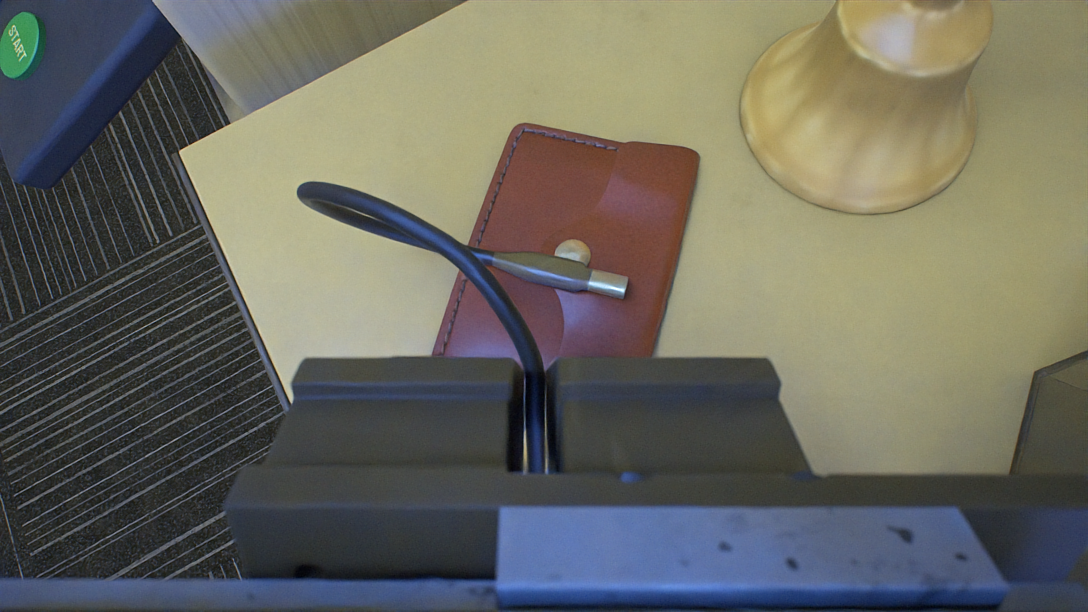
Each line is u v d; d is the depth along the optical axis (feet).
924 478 0.206
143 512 3.788
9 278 4.344
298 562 0.213
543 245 0.792
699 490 0.203
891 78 0.667
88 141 1.127
